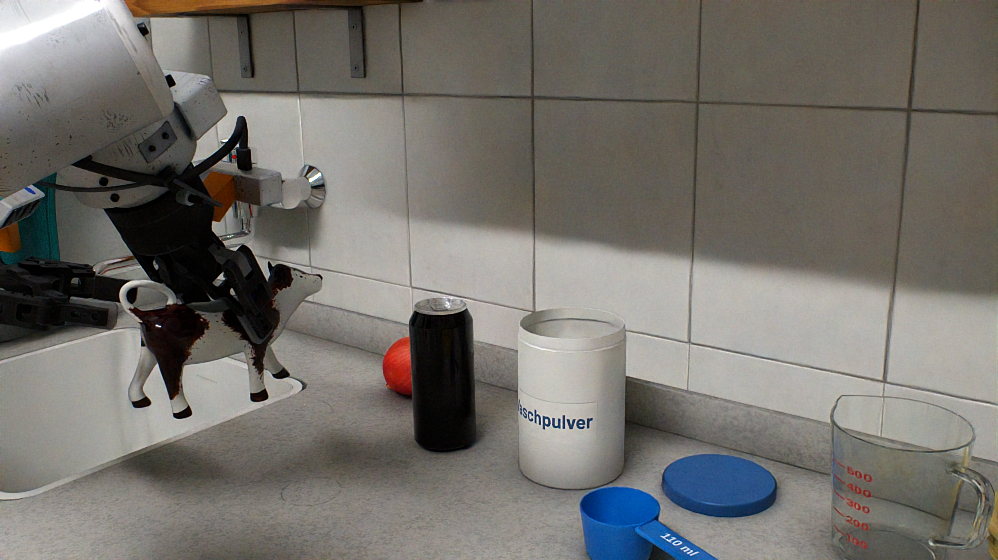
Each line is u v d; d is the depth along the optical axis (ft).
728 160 2.855
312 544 2.484
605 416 2.729
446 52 3.476
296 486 2.819
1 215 2.280
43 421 4.180
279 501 2.726
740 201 2.859
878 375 2.698
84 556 2.428
